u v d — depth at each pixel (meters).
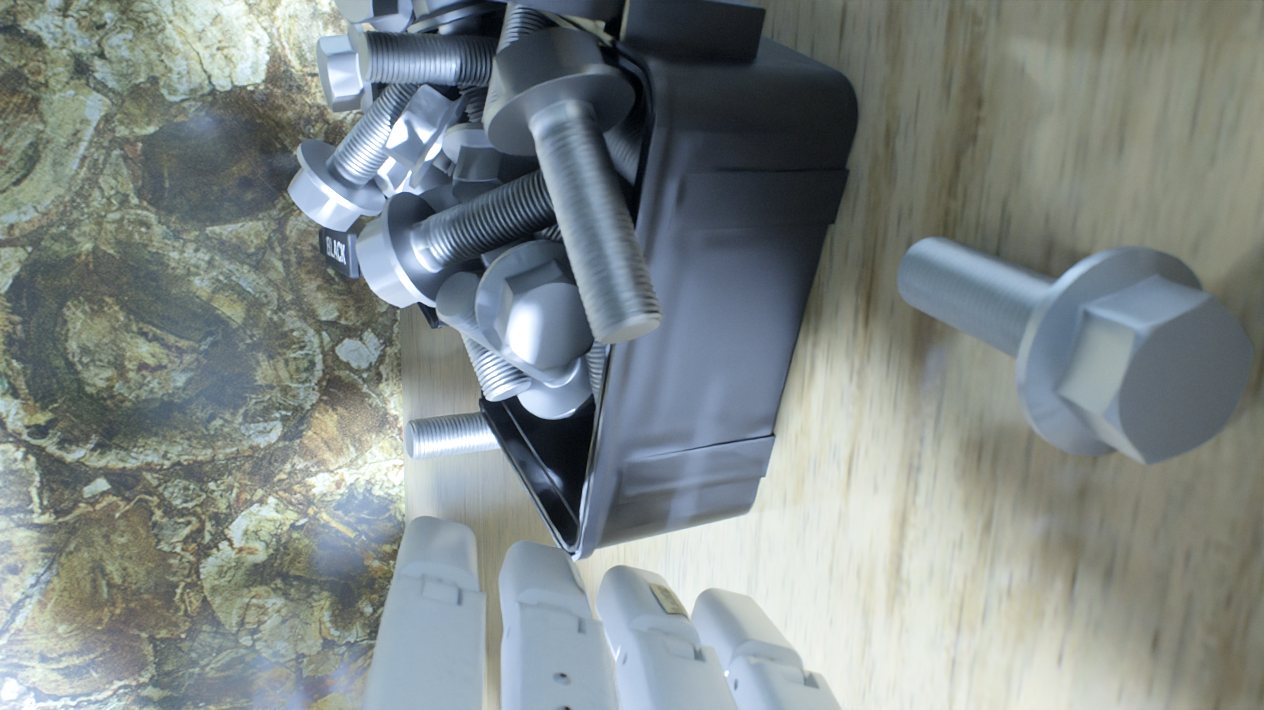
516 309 0.185
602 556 0.295
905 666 0.178
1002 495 0.154
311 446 0.488
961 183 0.156
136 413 0.447
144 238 0.430
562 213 0.160
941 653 0.170
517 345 0.188
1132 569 0.135
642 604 0.173
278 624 0.504
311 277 0.467
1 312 0.412
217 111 0.431
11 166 0.401
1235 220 0.118
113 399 0.441
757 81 0.166
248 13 0.427
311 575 0.505
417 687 0.125
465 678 0.130
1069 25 0.136
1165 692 0.132
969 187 0.155
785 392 0.204
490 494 0.387
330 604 0.514
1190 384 0.110
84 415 0.437
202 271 0.444
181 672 0.487
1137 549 0.134
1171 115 0.124
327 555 0.506
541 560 0.181
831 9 0.180
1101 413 0.109
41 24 0.394
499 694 0.399
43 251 0.414
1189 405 0.111
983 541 0.159
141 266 0.432
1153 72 0.126
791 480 0.205
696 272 0.176
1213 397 0.111
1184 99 0.123
